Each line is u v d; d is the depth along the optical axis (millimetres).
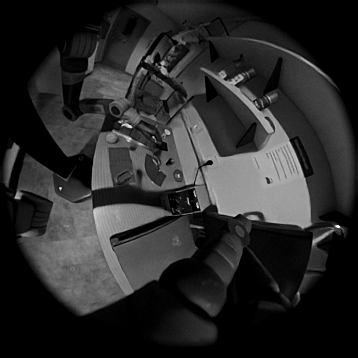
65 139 475
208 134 537
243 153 379
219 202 480
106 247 188
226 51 224
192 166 647
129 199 345
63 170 304
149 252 213
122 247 167
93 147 769
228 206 435
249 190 354
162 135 677
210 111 510
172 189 563
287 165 212
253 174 342
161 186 508
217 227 254
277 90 170
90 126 759
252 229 127
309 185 125
